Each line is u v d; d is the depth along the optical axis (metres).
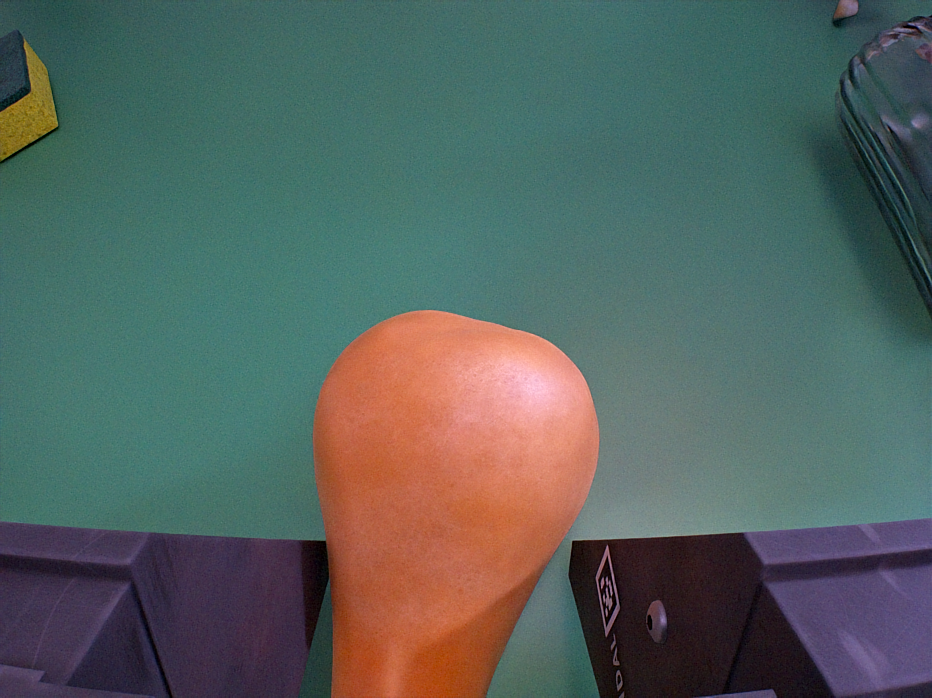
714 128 0.234
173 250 0.228
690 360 0.186
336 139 0.249
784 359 0.183
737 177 0.220
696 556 0.069
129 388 0.199
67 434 0.192
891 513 0.157
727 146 0.229
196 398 0.195
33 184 0.259
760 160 0.224
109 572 0.051
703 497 0.165
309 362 0.197
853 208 0.209
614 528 0.163
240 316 0.209
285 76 0.275
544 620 0.153
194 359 0.202
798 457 0.168
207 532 0.172
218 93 0.275
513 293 0.203
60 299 0.222
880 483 0.161
